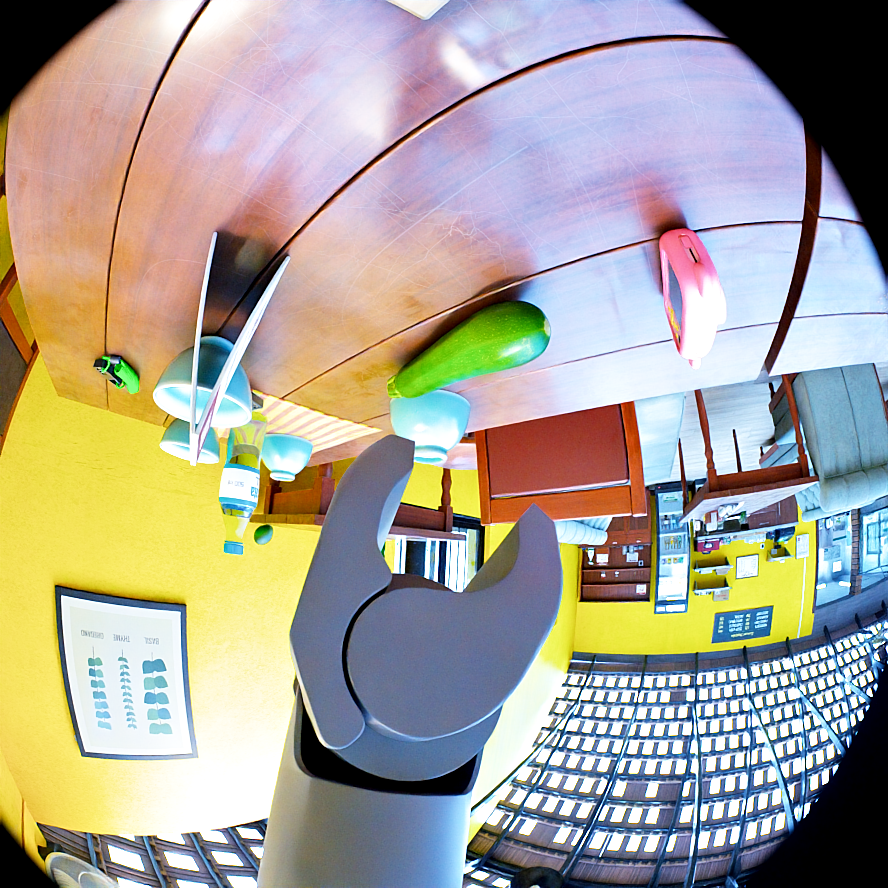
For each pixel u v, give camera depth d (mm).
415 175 145
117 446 918
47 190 72
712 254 129
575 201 141
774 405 1117
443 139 120
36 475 645
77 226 119
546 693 3962
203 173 125
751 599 2928
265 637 1289
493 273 217
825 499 549
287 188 150
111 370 330
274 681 1275
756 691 1948
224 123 97
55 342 248
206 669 1057
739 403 1554
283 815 56
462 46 65
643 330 238
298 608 81
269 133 111
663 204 116
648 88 52
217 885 676
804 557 2193
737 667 2635
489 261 206
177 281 215
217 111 88
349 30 58
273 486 1293
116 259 169
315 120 108
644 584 4355
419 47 68
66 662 602
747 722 1687
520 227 171
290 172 139
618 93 64
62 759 420
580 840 1170
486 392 409
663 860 870
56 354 274
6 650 401
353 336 312
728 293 152
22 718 347
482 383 387
